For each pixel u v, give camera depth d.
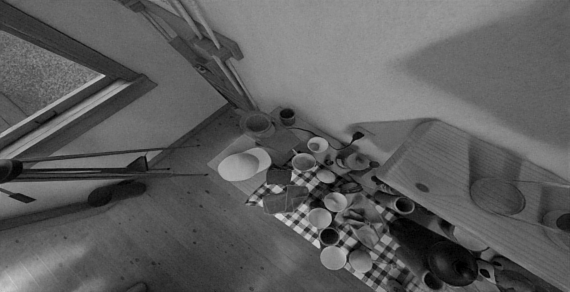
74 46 0.599
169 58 0.889
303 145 0.657
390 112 0.283
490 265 0.437
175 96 1.114
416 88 0.205
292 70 0.353
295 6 0.200
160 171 1.527
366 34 0.179
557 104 0.136
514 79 0.138
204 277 1.261
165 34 0.598
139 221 1.394
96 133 0.922
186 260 1.299
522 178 0.196
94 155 0.767
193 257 1.304
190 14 0.399
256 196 0.595
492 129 0.194
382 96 0.257
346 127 0.475
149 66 0.848
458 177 0.197
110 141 1.025
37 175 0.587
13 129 0.703
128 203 1.442
